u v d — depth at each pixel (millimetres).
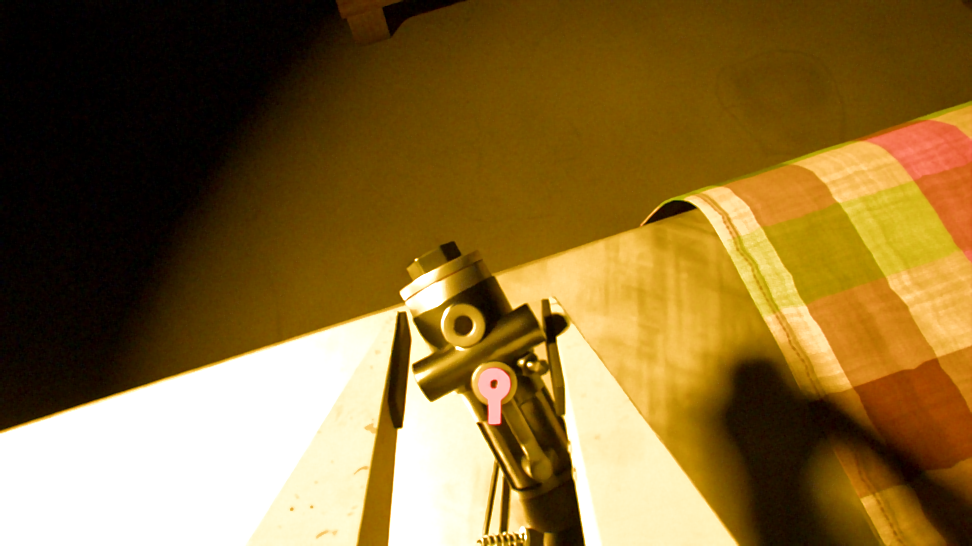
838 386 244
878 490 226
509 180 1213
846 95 1225
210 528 246
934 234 268
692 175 1176
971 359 243
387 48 1414
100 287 1199
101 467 262
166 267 1204
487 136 1268
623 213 1154
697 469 238
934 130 294
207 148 1333
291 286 1155
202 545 243
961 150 283
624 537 100
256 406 267
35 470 264
